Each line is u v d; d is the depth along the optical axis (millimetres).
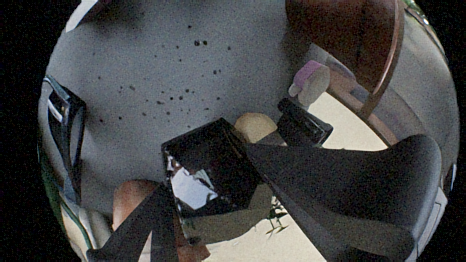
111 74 53
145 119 96
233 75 122
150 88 83
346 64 84
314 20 73
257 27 96
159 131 114
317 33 83
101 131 68
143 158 119
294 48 136
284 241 198
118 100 69
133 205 97
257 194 54
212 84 116
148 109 93
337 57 89
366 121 420
